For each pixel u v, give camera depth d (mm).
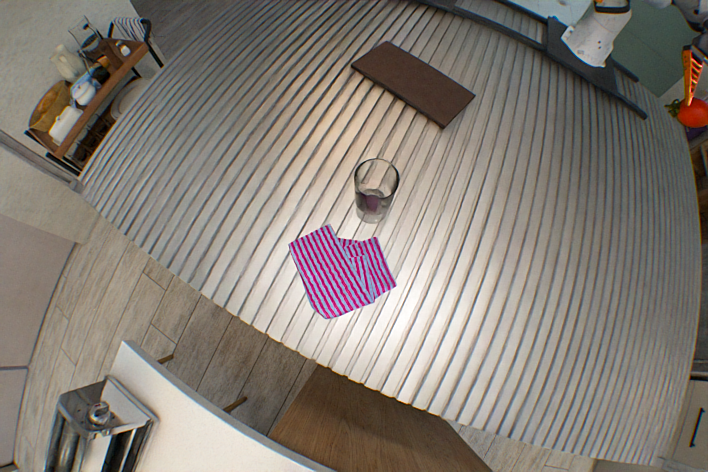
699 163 1193
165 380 353
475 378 434
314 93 605
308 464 331
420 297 483
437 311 465
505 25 720
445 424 916
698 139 1321
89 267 1287
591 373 422
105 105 1132
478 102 619
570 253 497
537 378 421
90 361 1119
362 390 978
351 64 612
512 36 692
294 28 688
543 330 449
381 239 502
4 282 846
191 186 535
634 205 537
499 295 471
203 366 1158
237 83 620
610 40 551
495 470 994
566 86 647
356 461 427
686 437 516
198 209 519
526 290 473
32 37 575
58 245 1193
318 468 331
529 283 476
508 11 754
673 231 508
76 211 1202
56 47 661
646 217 520
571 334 453
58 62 671
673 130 629
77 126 722
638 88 684
